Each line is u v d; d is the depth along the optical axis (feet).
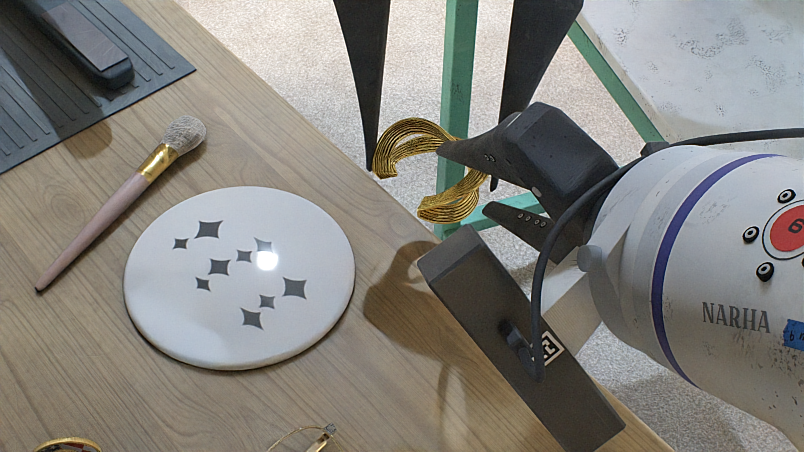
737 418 5.123
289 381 2.290
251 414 2.238
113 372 2.297
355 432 2.215
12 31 2.979
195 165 2.678
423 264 1.629
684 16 3.262
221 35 6.815
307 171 2.670
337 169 2.675
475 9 4.312
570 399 1.694
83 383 2.279
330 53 6.720
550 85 6.563
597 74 3.288
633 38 3.194
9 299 2.413
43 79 2.857
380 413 2.244
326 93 6.493
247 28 6.861
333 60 6.679
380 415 2.241
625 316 1.514
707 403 5.174
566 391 1.688
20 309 2.396
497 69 6.647
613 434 1.734
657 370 5.289
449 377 2.301
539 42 2.217
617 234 1.502
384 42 2.318
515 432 2.220
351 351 2.339
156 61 2.906
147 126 2.761
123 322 2.379
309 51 6.729
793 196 1.289
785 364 1.215
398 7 7.010
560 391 1.685
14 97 2.808
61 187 2.626
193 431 2.211
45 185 2.630
